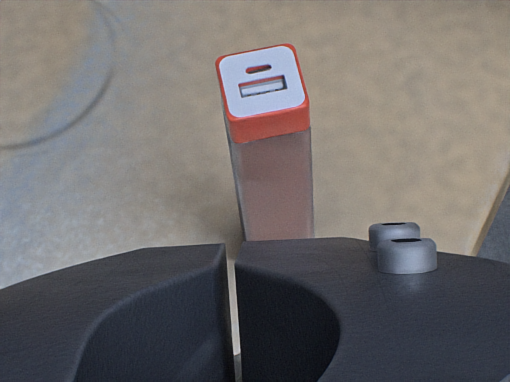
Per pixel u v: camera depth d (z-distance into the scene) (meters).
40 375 0.086
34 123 0.411
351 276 0.109
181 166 0.396
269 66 0.296
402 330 0.090
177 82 0.413
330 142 0.395
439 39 0.412
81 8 0.434
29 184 0.399
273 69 0.294
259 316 0.120
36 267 0.383
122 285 0.112
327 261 0.121
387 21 0.417
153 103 0.410
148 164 0.398
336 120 0.399
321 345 0.104
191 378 0.120
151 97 0.411
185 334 0.118
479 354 0.084
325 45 0.415
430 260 0.109
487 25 0.413
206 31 0.423
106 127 0.407
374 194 0.384
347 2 0.423
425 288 0.102
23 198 0.396
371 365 0.084
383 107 0.400
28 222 0.392
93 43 0.425
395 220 0.379
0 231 0.391
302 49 0.415
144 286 0.111
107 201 0.393
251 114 0.288
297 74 0.293
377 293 0.101
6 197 0.397
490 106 0.396
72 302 0.105
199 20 0.425
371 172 0.388
